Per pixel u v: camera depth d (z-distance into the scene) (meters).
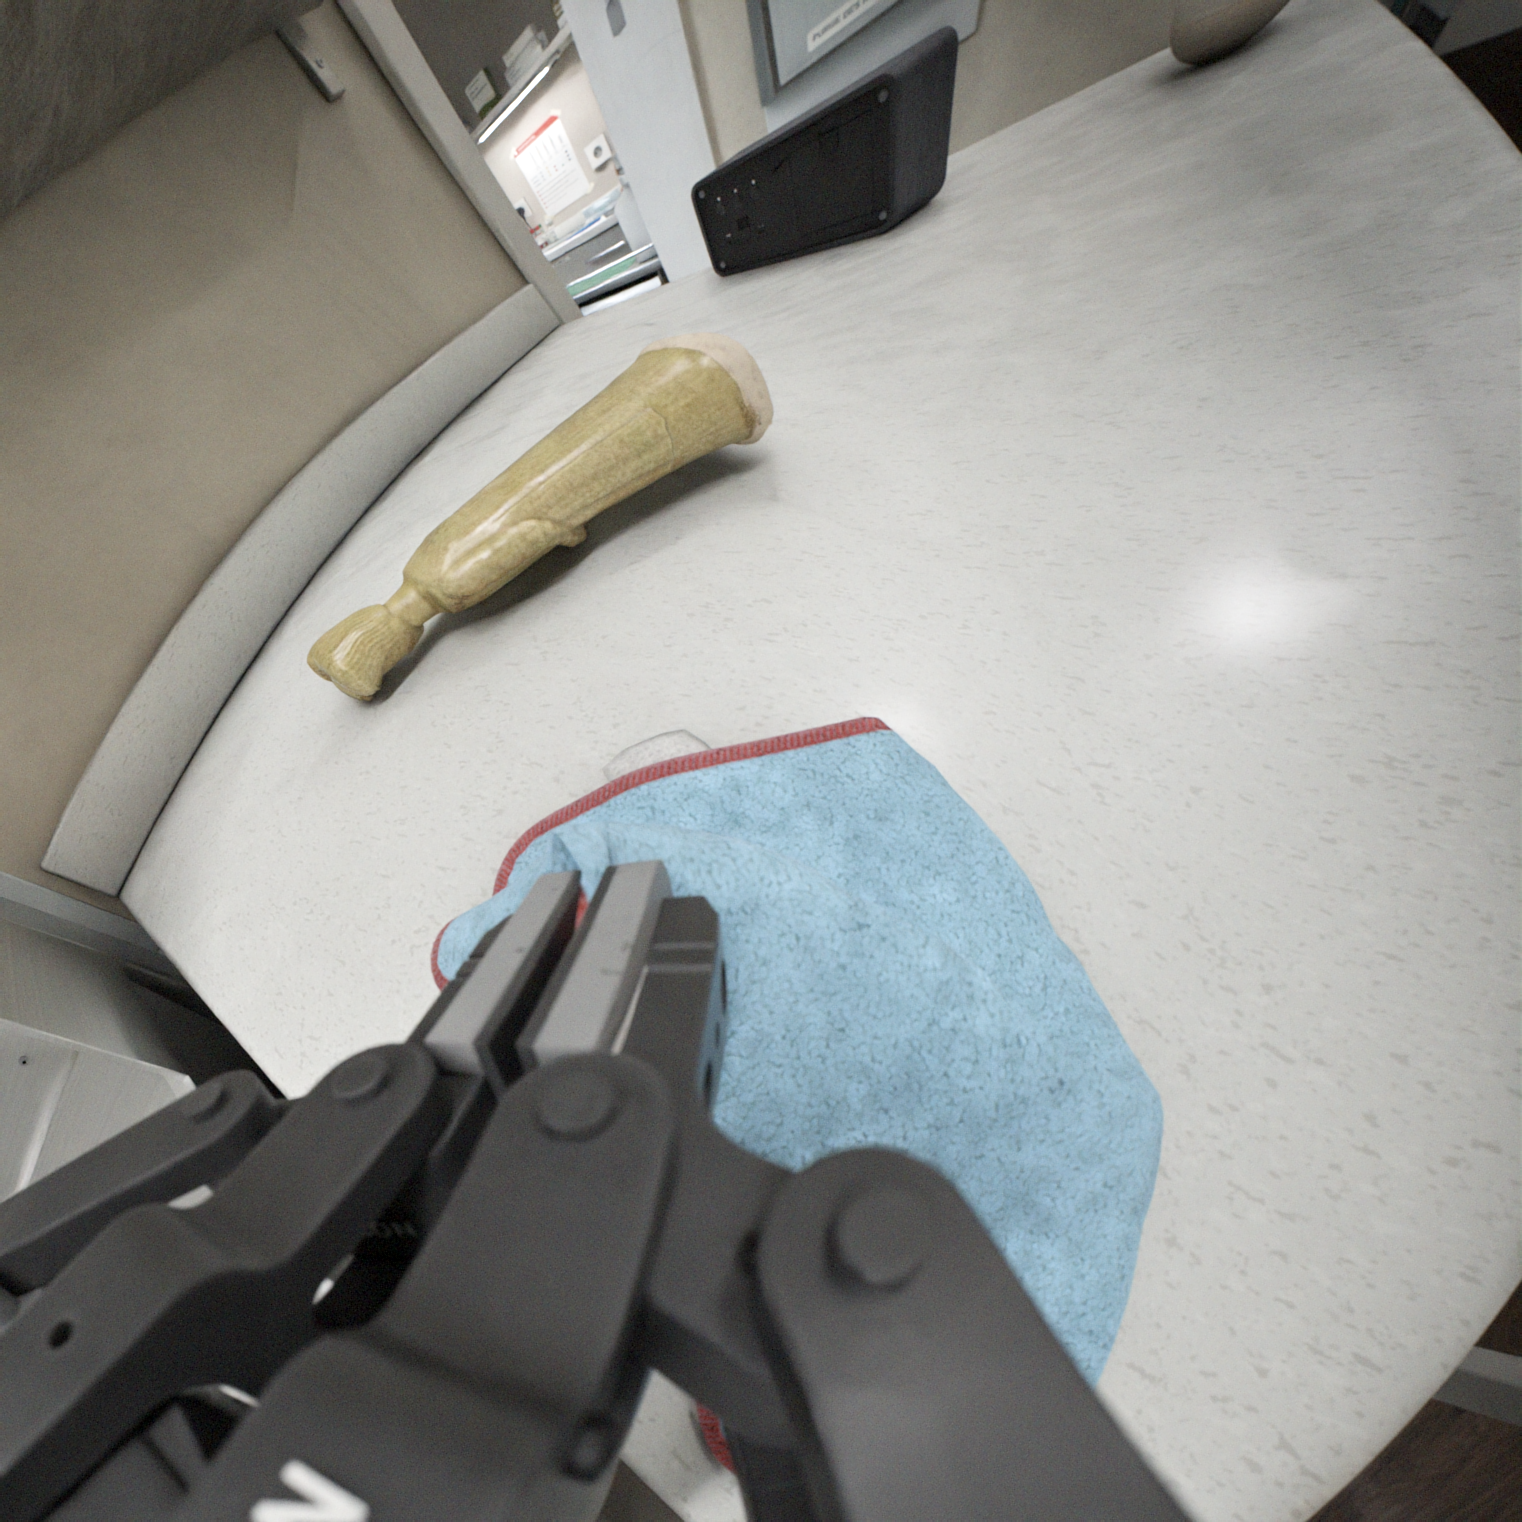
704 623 0.093
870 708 0.061
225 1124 0.051
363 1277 0.051
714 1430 0.061
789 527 0.067
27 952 0.245
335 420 0.217
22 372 0.113
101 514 0.209
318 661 0.175
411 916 0.150
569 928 0.054
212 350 0.147
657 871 0.050
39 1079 0.334
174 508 0.227
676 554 0.099
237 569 0.260
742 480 0.075
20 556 0.203
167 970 0.358
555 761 0.125
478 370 0.196
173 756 0.315
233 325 0.134
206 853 0.261
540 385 0.164
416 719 0.170
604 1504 0.094
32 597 0.224
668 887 0.054
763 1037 0.063
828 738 0.062
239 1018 0.200
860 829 0.060
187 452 0.202
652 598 0.106
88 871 0.327
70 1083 0.336
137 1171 0.052
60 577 0.224
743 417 0.052
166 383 0.157
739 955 0.061
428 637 0.177
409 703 0.175
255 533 0.249
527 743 0.133
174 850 0.295
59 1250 0.053
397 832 0.163
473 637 0.159
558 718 0.126
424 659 0.176
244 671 0.305
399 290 0.131
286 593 0.284
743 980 0.062
